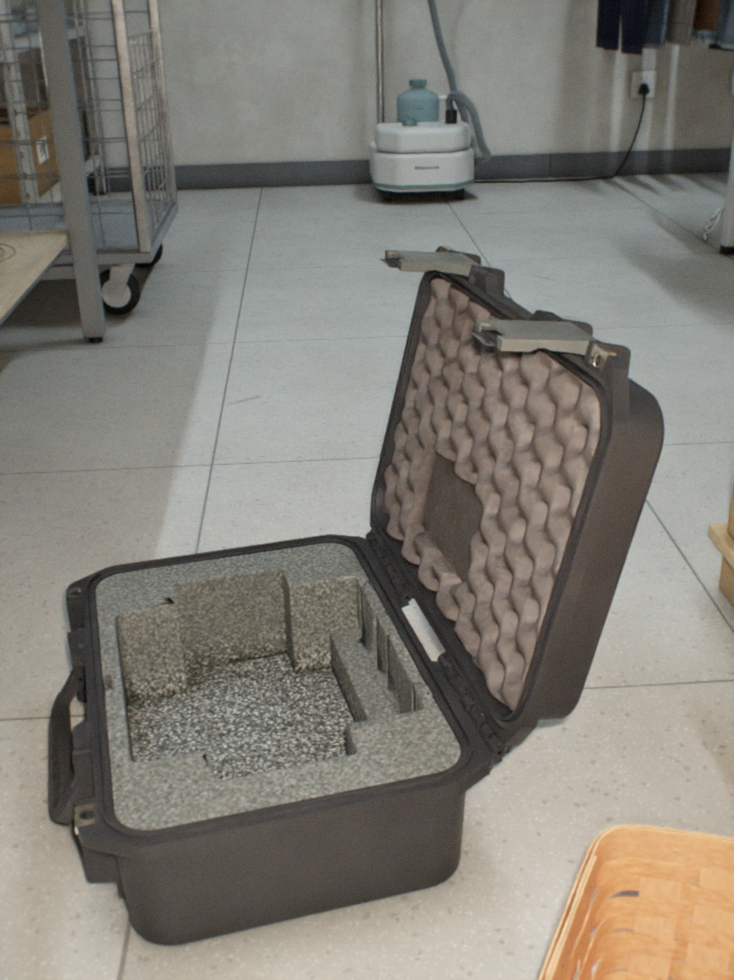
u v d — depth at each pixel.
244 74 3.620
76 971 0.788
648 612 1.212
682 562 1.313
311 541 1.143
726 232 2.701
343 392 1.879
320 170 3.757
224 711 1.051
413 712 0.875
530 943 0.801
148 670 1.058
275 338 2.171
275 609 1.113
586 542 0.738
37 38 2.862
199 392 1.895
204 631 1.101
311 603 1.076
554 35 3.626
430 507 1.036
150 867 0.767
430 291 1.059
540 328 0.768
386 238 2.983
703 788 0.949
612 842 0.700
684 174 3.817
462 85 3.675
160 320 2.305
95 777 0.810
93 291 2.122
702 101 3.745
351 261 2.749
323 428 1.730
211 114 3.667
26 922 0.830
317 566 1.096
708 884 0.698
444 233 3.025
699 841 0.691
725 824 0.909
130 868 0.774
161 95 2.607
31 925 0.827
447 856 0.842
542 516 0.817
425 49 3.620
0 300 1.638
